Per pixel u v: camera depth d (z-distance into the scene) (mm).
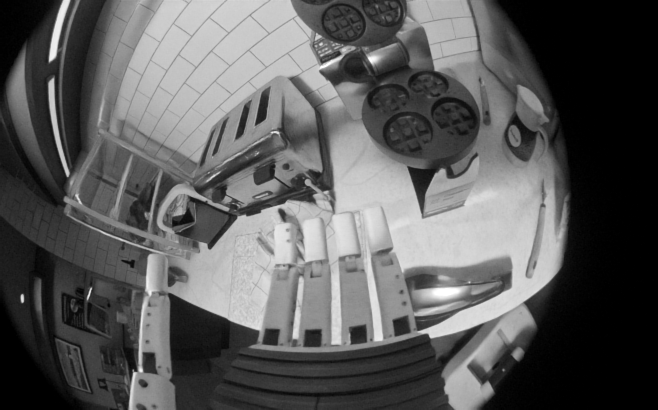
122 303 1320
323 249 104
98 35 212
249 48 395
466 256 177
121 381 1173
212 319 1400
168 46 353
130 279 838
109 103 488
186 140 738
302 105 422
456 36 188
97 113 514
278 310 83
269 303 88
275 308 84
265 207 499
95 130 602
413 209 277
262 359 51
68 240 559
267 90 403
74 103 371
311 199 444
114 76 388
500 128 154
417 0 160
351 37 214
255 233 518
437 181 156
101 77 367
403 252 263
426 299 199
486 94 169
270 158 326
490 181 171
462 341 382
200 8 267
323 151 426
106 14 159
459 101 144
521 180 107
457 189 164
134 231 505
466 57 215
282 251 112
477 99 202
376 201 334
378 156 364
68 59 163
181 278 658
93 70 324
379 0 137
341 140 450
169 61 401
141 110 560
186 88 504
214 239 635
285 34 355
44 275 946
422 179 273
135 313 1249
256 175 354
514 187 122
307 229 114
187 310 1257
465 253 180
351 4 157
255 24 329
